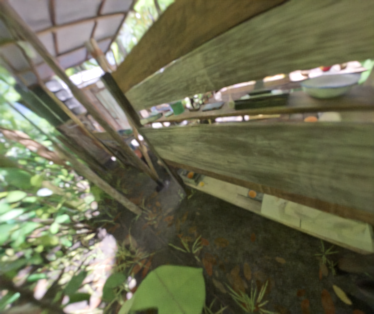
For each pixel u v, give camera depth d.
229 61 0.289
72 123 3.107
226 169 0.575
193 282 0.498
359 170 0.242
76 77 2.838
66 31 1.249
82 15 1.189
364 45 0.151
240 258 0.879
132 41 7.149
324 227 0.600
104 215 1.669
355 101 0.214
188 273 0.540
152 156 2.804
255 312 0.638
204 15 0.245
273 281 0.712
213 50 0.290
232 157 0.485
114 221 1.542
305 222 0.695
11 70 1.180
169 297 0.406
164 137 0.704
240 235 0.998
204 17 0.248
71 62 2.015
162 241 1.198
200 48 0.303
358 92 0.230
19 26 0.562
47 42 1.215
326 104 0.244
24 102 2.169
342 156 0.247
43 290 0.890
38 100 1.979
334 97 0.251
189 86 0.411
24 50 0.916
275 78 1.277
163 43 0.345
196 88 0.402
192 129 0.502
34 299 0.311
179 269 0.546
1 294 0.917
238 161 0.482
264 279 0.737
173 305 0.381
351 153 0.231
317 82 0.292
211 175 0.743
